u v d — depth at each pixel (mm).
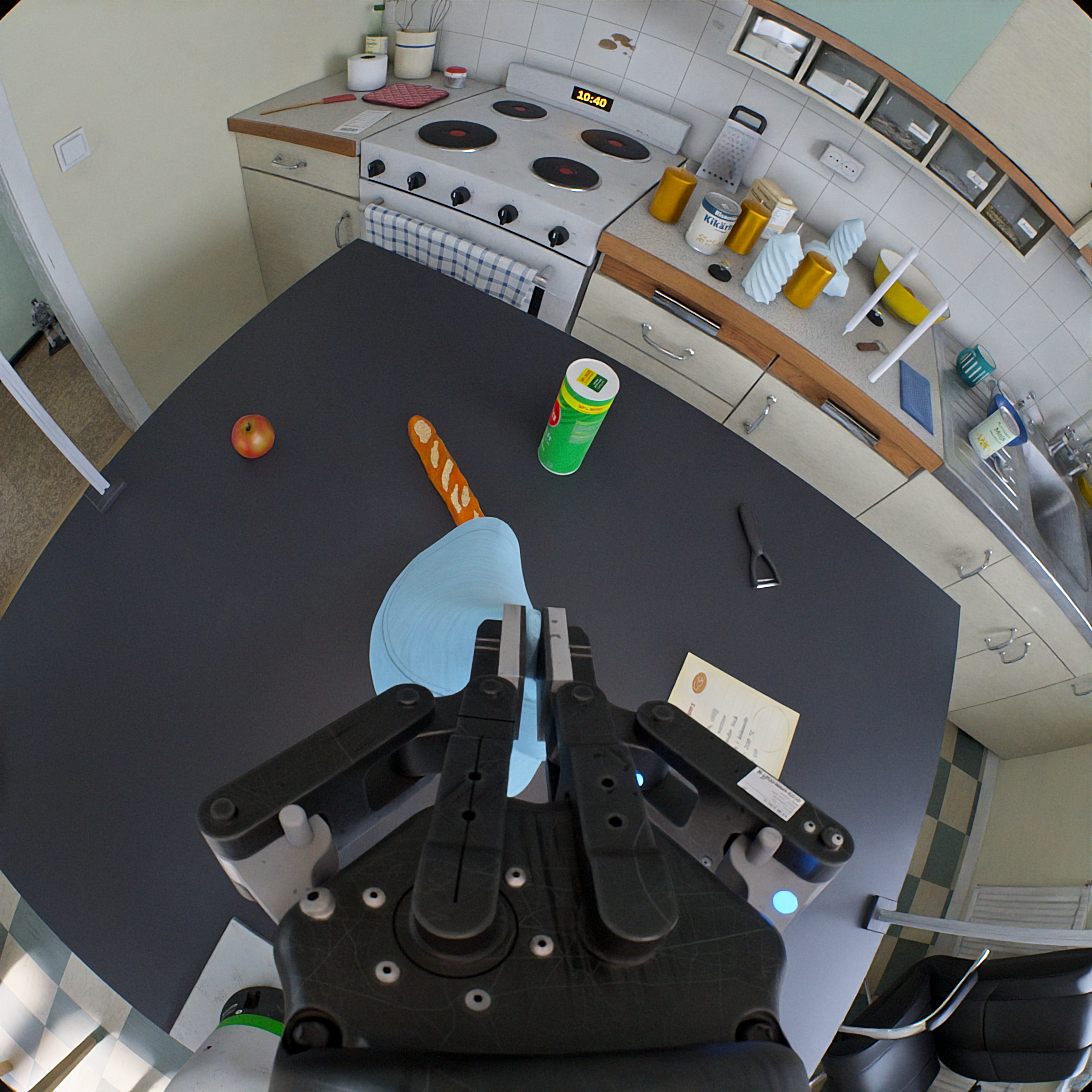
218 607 577
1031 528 845
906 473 913
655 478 789
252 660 565
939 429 856
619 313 992
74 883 376
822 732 686
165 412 657
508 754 92
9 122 328
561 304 1027
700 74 871
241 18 618
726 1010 52
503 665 126
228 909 436
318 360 748
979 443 865
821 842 79
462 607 180
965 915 1173
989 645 1092
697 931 65
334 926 59
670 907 62
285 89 929
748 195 938
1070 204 452
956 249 883
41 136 426
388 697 109
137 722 493
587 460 775
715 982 56
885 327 959
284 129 843
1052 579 810
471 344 819
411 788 110
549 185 866
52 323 1318
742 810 90
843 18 447
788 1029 485
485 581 218
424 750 109
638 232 852
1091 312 715
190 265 1101
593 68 966
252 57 749
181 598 568
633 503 763
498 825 77
